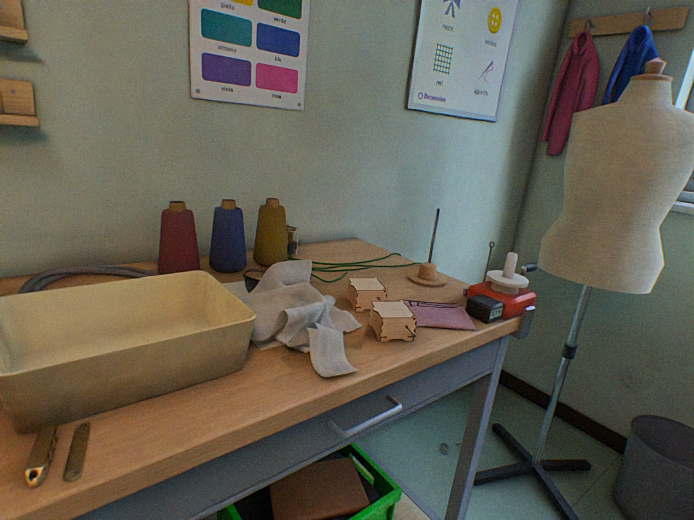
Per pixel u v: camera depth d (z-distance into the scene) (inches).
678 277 63.46
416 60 52.63
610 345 72.14
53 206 34.00
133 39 33.91
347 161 51.33
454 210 68.04
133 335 26.66
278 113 43.74
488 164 70.03
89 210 35.68
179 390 22.18
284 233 41.32
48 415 18.36
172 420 20.01
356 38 46.82
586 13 68.63
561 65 67.97
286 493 41.58
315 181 49.28
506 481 64.24
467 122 63.30
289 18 41.17
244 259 39.36
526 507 60.02
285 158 45.87
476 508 59.02
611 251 49.55
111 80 33.84
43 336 24.21
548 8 67.19
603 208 49.46
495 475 63.19
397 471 63.99
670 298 64.58
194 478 20.79
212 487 21.71
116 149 35.54
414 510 48.57
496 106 65.89
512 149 73.15
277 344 27.62
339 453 48.55
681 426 61.79
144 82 35.32
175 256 35.06
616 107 48.04
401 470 64.26
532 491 62.89
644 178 46.39
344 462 46.12
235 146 41.94
